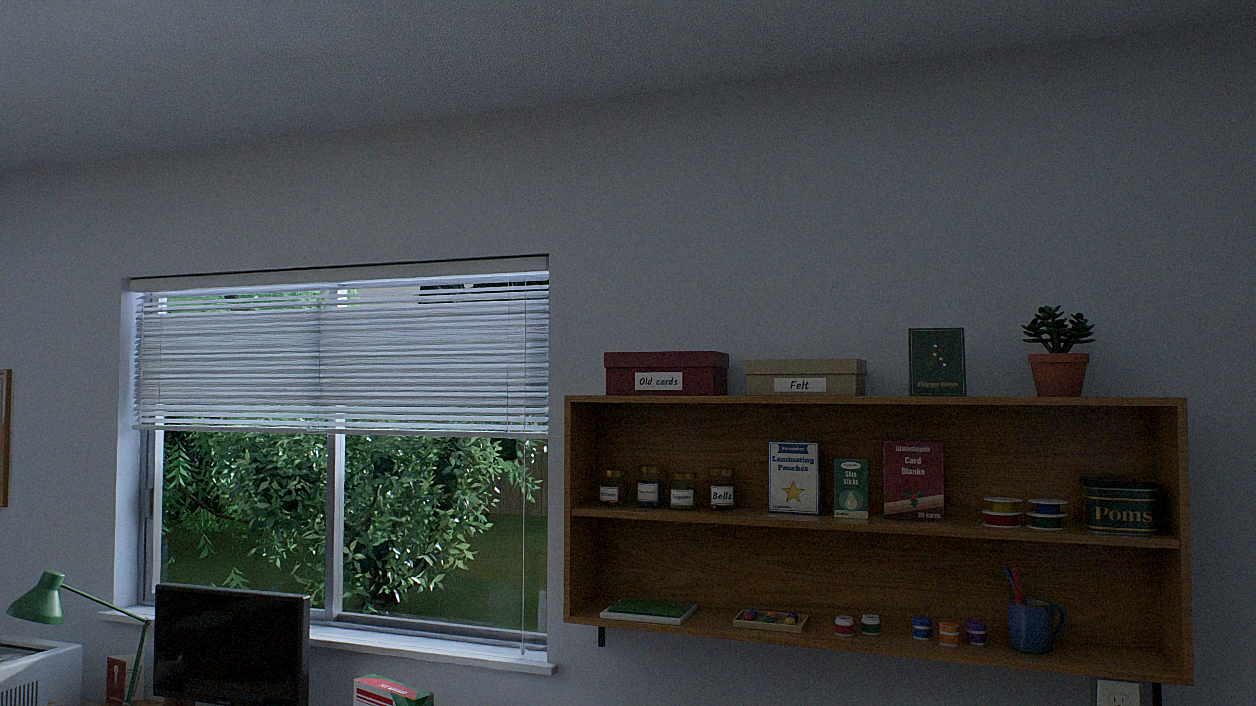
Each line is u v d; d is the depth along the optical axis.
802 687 1.996
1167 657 1.681
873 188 1.985
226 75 2.069
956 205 1.922
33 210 2.923
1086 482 1.681
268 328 2.628
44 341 2.881
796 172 2.046
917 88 1.960
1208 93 1.765
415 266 2.415
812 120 2.038
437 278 2.436
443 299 2.413
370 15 1.737
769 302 2.056
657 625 1.909
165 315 2.761
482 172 2.336
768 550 2.006
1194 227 1.765
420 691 1.902
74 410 2.821
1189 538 1.573
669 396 1.920
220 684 2.314
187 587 2.365
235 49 1.911
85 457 2.796
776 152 2.065
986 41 1.861
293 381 2.573
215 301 2.691
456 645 2.361
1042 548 1.811
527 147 2.293
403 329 2.445
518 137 2.303
